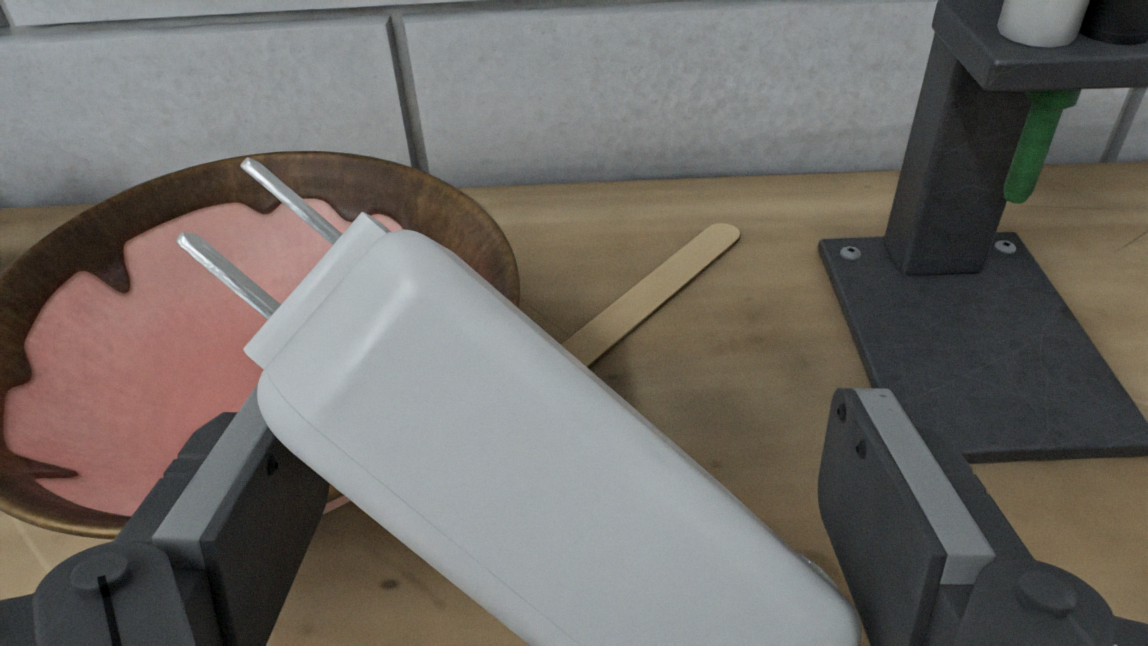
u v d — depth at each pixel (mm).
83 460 263
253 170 107
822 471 126
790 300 401
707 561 98
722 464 329
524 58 444
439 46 439
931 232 380
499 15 431
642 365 372
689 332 387
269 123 467
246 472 98
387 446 94
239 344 326
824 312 394
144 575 81
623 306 398
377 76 449
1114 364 361
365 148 478
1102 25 273
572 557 97
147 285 318
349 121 466
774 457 331
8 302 281
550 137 475
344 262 106
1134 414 329
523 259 434
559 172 490
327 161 334
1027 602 78
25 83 448
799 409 349
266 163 335
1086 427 325
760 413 348
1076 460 323
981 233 381
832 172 492
